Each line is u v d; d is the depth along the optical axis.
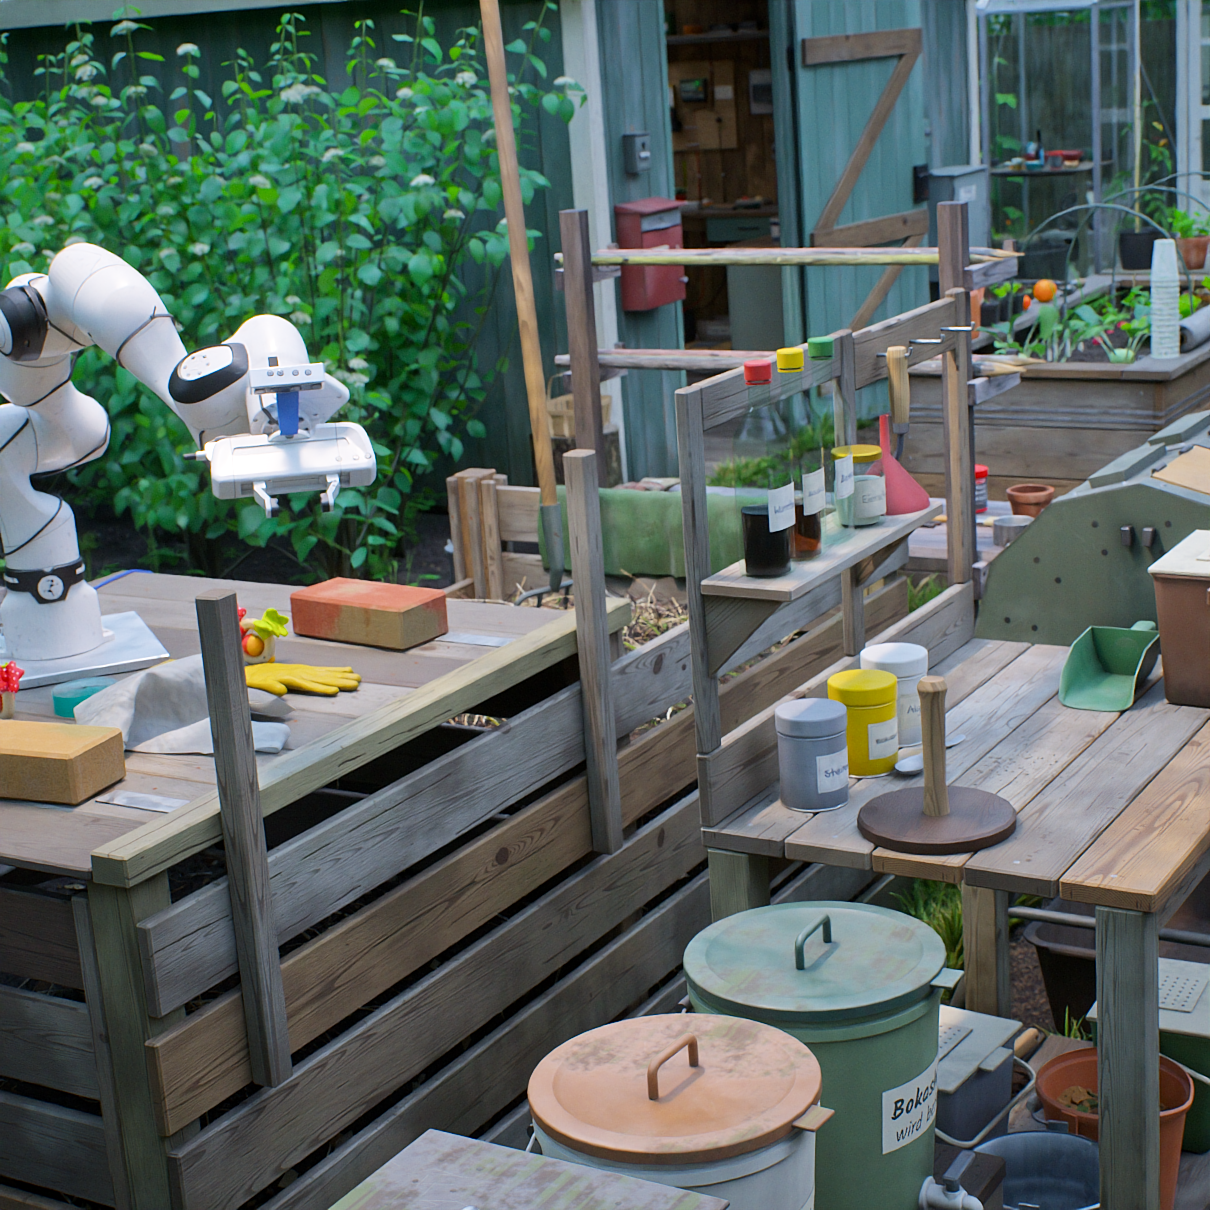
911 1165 2.546
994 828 2.701
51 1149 2.772
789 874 4.270
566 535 4.715
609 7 7.992
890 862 2.699
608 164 8.068
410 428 7.633
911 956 2.557
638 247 8.117
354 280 7.257
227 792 2.615
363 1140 2.937
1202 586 3.087
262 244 7.049
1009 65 15.611
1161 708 3.161
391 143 6.954
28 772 2.764
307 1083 2.821
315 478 2.709
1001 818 2.732
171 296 7.311
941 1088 3.095
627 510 4.623
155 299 2.932
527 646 3.229
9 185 7.005
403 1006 2.993
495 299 8.326
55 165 7.327
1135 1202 2.645
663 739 3.568
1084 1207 2.965
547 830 3.280
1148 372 6.182
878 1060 2.471
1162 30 15.006
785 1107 2.218
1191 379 6.433
